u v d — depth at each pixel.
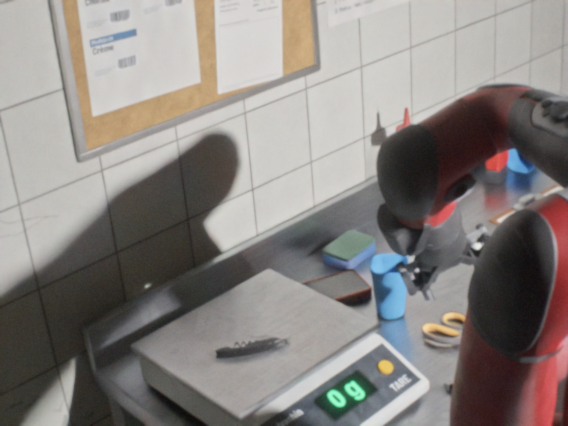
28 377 1.471
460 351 0.853
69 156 1.404
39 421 1.512
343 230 1.852
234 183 1.658
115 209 1.494
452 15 1.947
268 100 1.655
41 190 1.387
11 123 1.318
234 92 1.582
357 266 1.752
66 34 1.322
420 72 1.929
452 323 1.561
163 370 1.371
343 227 1.849
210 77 1.536
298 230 1.760
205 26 1.497
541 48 2.228
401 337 1.537
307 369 1.337
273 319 1.459
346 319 1.443
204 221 1.636
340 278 1.684
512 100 1.051
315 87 1.727
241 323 1.456
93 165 1.439
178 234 1.603
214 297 1.659
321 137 1.779
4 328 1.412
